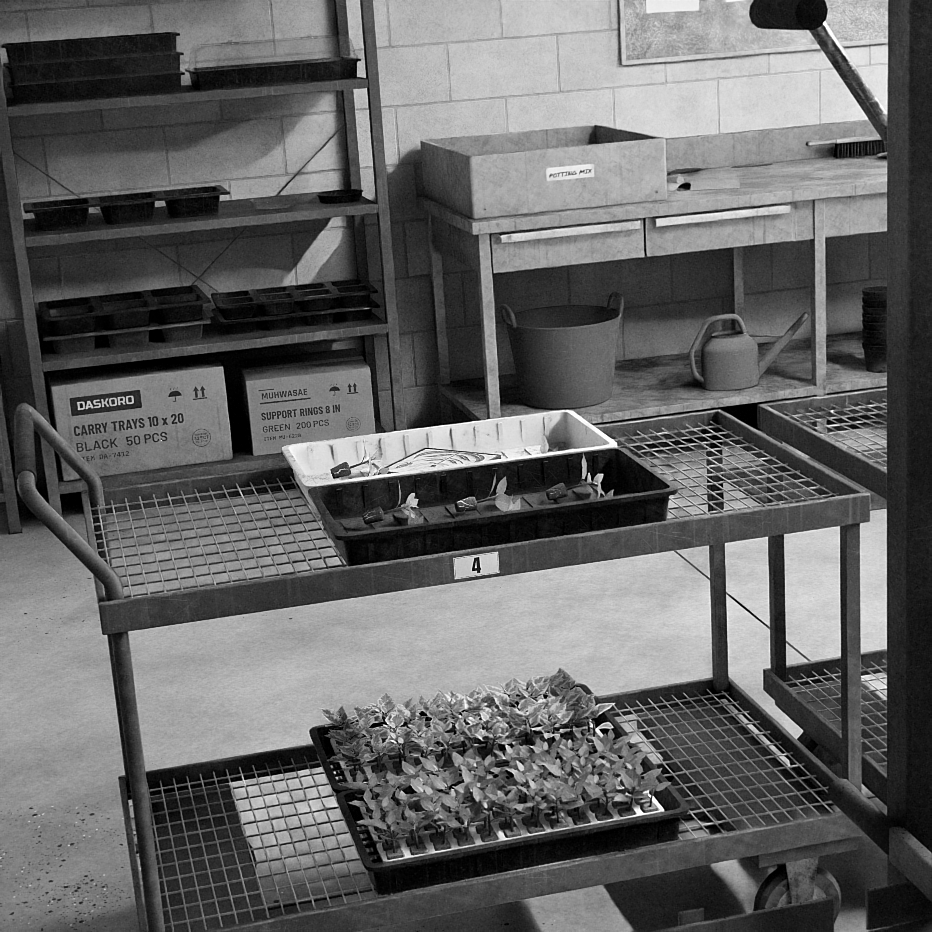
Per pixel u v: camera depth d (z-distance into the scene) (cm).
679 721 340.2
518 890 278.2
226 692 426.0
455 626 458.8
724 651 343.3
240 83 556.0
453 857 276.9
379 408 634.3
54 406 563.2
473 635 451.7
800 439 317.9
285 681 430.2
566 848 283.3
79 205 552.6
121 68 546.1
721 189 584.2
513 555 263.4
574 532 269.8
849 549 278.9
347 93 603.0
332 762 325.2
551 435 323.2
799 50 643.8
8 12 574.7
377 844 284.1
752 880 323.2
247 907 282.5
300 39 600.0
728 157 645.0
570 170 556.5
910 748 154.3
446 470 289.6
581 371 580.8
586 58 626.5
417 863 275.6
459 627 457.9
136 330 566.3
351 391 586.3
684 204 562.6
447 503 290.3
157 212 584.2
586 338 576.7
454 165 567.6
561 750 302.1
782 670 347.7
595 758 296.6
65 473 569.5
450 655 439.5
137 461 574.8
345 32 597.7
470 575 262.4
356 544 261.0
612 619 456.2
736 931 149.7
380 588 259.4
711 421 332.4
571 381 581.6
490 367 563.4
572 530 269.6
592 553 266.6
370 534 259.8
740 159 646.4
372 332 578.8
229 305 573.6
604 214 556.8
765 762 314.5
